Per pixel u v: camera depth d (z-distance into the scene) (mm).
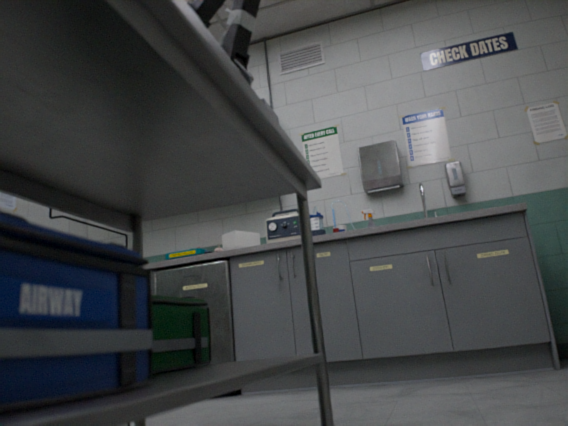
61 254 578
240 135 1042
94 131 1083
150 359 741
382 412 1734
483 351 2537
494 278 2543
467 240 2627
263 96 3931
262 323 2867
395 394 2185
